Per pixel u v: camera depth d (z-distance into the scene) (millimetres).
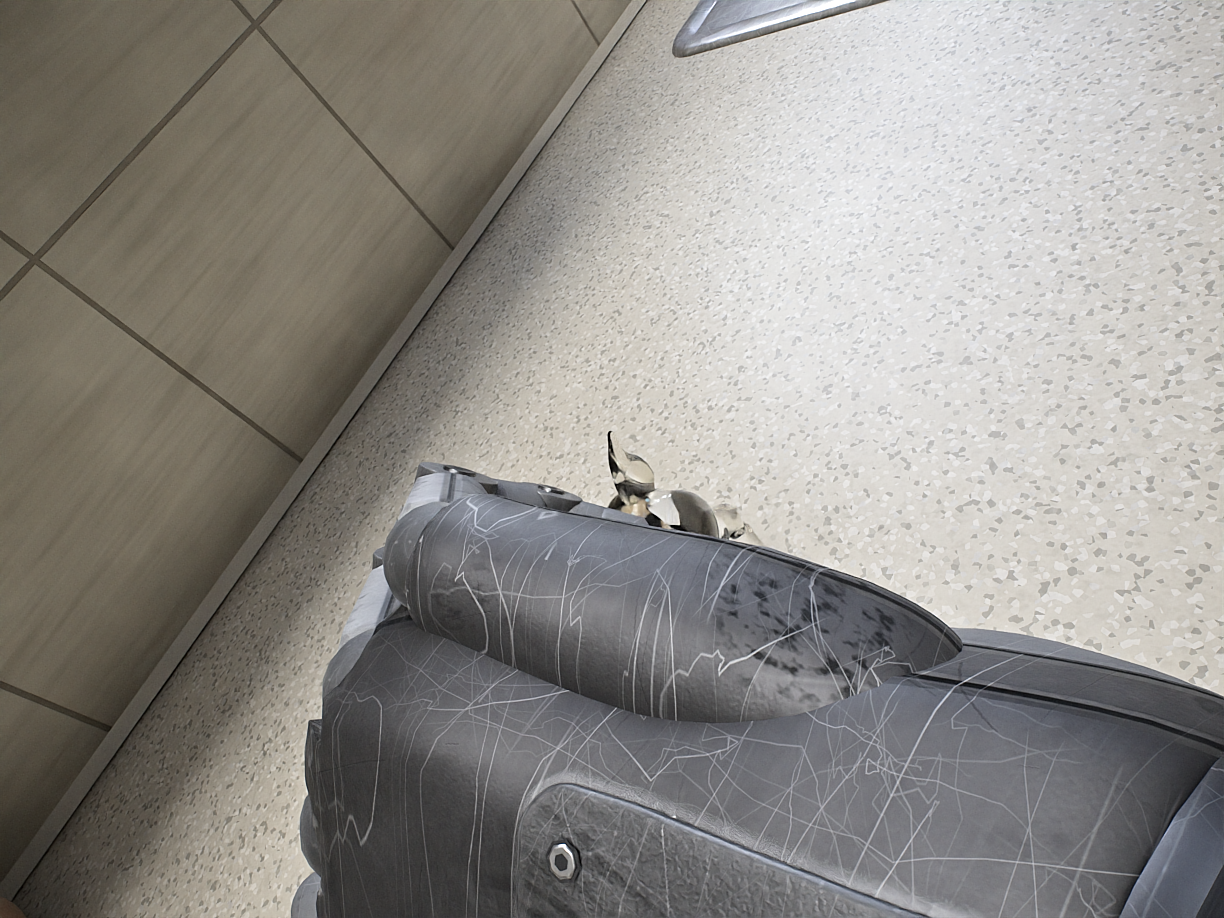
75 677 384
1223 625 187
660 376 342
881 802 59
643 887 65
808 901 58
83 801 387
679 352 344
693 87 473
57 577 374
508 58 514
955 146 327
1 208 345
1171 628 192
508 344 420
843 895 57
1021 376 252
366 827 85
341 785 87
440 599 83
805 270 332
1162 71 292
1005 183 301
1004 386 253
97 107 365
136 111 375
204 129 396
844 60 405
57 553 373
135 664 401
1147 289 246
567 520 84
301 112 428
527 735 75
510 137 522
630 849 66
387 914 85
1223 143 261
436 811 78
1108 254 260
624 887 66
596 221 444
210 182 401
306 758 93
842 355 295
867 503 255
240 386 422
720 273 360
